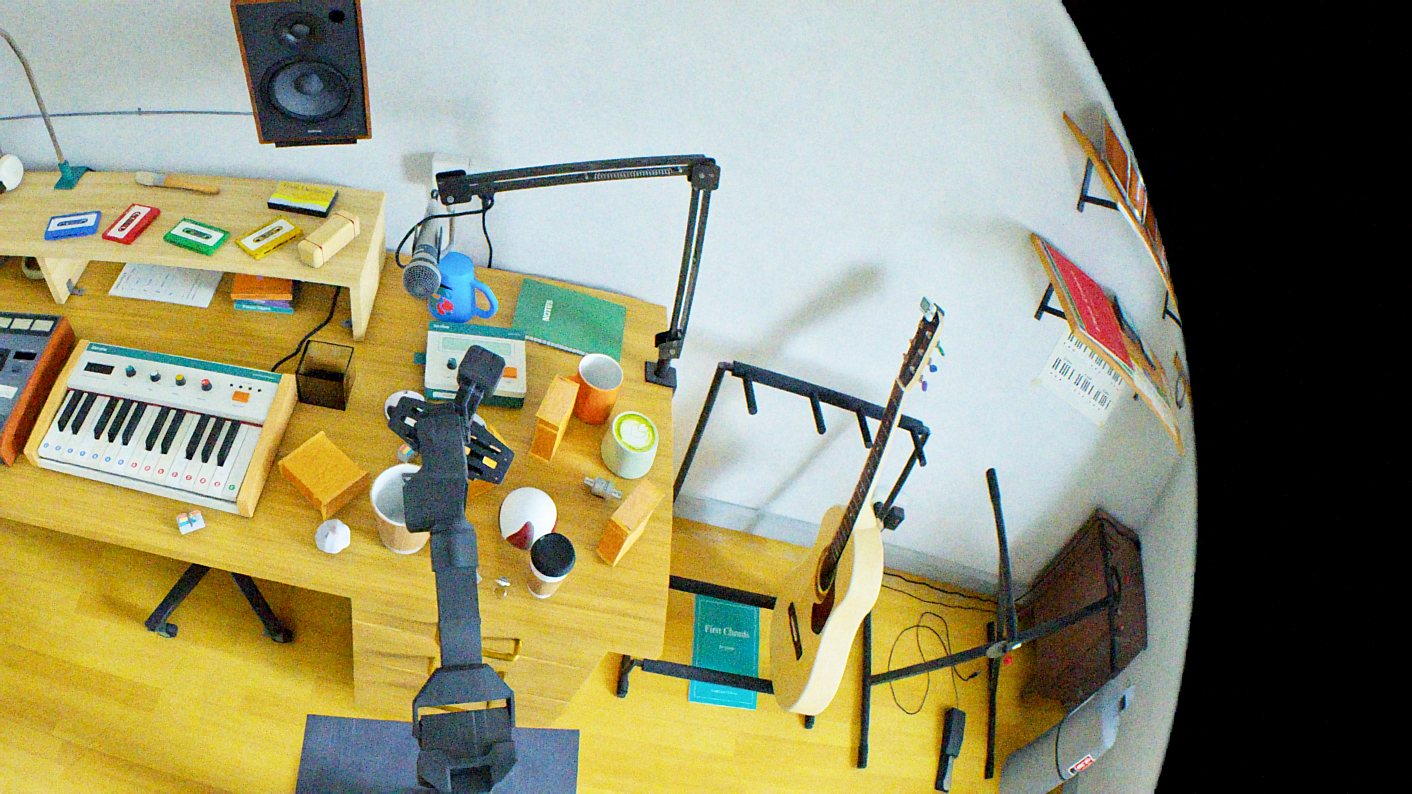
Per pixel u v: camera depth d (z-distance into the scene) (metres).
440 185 0.980
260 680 1.893
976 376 1.003
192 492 1.288
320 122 1.051
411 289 1.017
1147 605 0.606
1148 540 0.644
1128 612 0.674
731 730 1.561
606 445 1.165
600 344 1.297
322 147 1.373
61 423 1.356
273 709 1.850
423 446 0.800
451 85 1.156
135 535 1.286
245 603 2.003
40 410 1.458
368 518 1.225
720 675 1.544
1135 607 0.655
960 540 1.387
